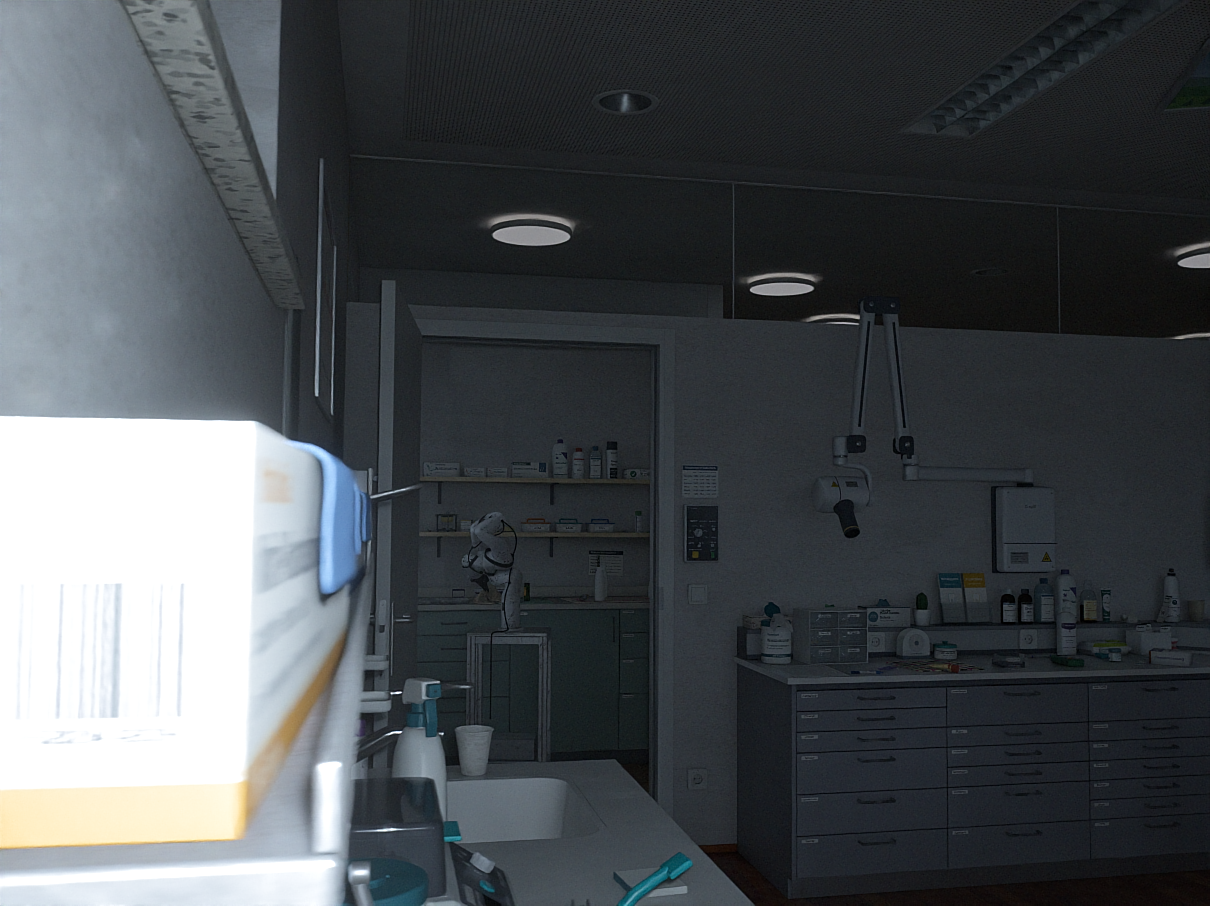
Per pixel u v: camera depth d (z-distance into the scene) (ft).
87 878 0.517
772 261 20.454
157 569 0.562
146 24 2.074
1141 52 11.142
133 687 0.557
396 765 4.534
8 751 0.545
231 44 4.891
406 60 11.481
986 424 16.025
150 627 0.560
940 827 13.347
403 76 11.903
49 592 0.553
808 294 23.474
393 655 11.012
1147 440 16.553
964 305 24.564
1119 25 10.742
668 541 14.949
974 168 14.906
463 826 6.416
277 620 0.694
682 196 16.323
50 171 1.602
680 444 15.075
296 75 5.848
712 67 11.610
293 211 5.830
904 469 15.043
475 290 21.543
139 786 0.555
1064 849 13.665
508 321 14.685
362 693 5.244
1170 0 10.146
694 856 5.052
